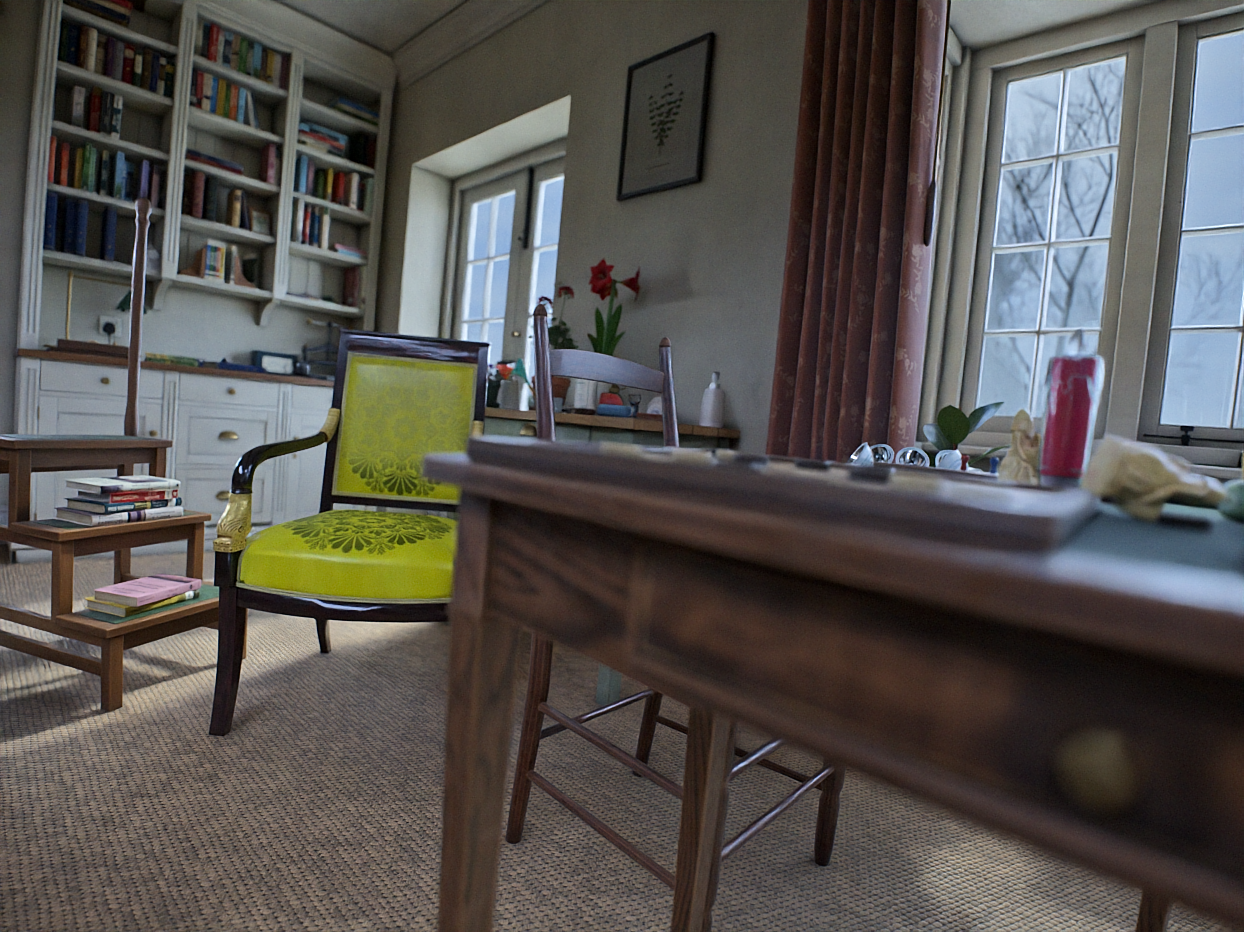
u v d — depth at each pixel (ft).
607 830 3.111
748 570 1.014
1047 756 0.734
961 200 7.738
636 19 7.659
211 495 9.697
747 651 1.018
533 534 1.395
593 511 1.115
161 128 9.713
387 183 11.998
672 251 7.224
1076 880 3.677
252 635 6.455
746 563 1.020
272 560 4.430
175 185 9.349
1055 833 0.732
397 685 5.636
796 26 6.181
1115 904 3.476
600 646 1.250
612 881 3.416
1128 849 0.674
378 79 11.354
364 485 5.848
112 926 2.746
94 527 4.916
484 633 1.512
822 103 5.386
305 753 4.381
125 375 8.711
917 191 4.946
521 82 9.205
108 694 4.611
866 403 5.197
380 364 5.904
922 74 4.862
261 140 10.364
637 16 7.648
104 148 8.973
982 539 0.811
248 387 9.900
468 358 6.016
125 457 5.677
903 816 4.259
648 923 3.134
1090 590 0.627
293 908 2.995
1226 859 0.618
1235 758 0.618
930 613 0.825
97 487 5.004
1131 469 1.401
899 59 4.985
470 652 1.527
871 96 5.120
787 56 6.248
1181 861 0.644
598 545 1.258
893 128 5.021
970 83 7.662
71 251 8.606
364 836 3.583
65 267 9.096
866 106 5.282
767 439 5.804
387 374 5.892
